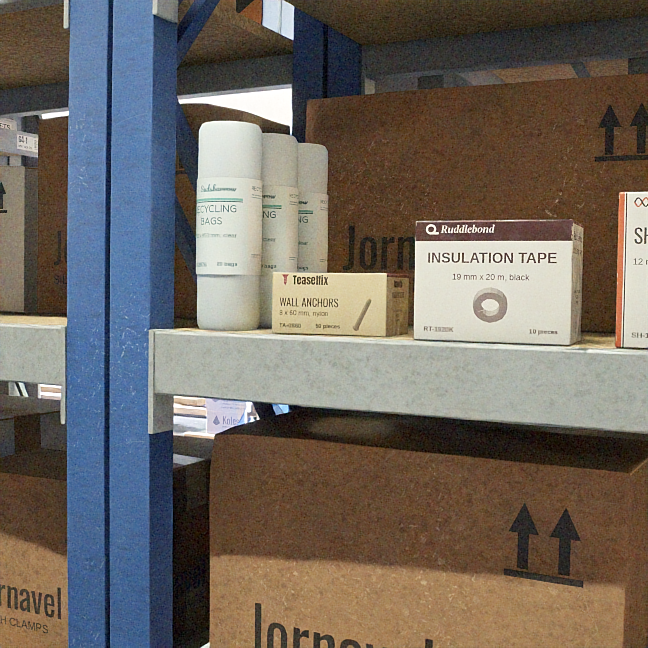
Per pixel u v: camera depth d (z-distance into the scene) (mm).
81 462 925
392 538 838
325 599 874
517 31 1183
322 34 1299
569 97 964
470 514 801
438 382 749
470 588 803
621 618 741
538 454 809
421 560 824
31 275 1338
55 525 1055
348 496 859
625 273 705
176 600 1138
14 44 1290
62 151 1274
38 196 1299
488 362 729
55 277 1287
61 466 1122
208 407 5265
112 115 893
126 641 906
